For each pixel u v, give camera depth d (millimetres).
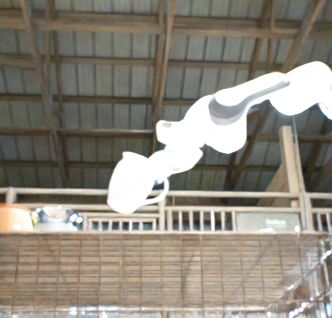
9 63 5661
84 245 1118
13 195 4680
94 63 6987
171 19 4759
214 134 1508
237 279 1414
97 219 4608
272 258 1242
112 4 6474
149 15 6553
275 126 7940
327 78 1600
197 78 7271
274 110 7723
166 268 1305
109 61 6975
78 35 6732
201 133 1514
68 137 7926
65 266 1275
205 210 4785
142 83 7292
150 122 7787
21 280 1387
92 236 1080
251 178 8713
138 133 6882
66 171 8164
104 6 6467
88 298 1556
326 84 1600
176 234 1057
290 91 1533
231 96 1444
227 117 1431
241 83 7360
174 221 8640
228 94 1450
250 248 1170
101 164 8295
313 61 7153
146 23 6652
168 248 1160
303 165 8549
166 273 1332
